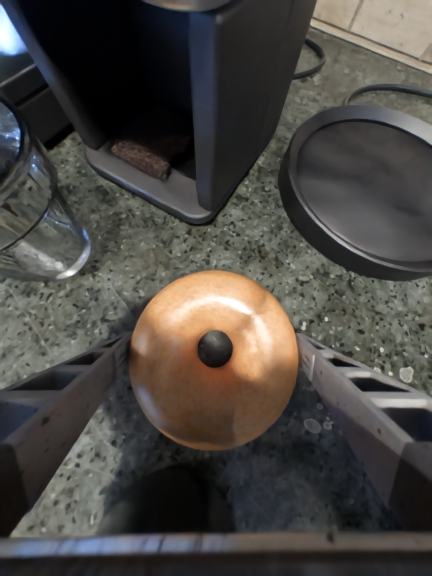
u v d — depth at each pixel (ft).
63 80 0.405
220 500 0.339
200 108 0.294
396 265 0.466
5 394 0.209
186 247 0.526
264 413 0.301
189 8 0.195
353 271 0.531
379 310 0.508
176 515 0.263
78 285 0.474
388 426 0.180
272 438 0.404
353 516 0.375
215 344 0.454
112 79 0.483
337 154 0.601
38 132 0.544
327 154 0.598
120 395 0.409
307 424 0.416
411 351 0.481
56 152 0.594
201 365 0.351
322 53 0.833
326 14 0.884
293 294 0.505
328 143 0.614
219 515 0.302
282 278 0.517
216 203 0.490
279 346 0.330
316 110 0.741
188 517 0.265
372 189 0.567
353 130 0.641
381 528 0.372
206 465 0.383
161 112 0.575
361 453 0.211
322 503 0.377
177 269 0.504
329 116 0.638
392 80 0.836
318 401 0.432
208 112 0.292
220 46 0.229
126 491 0.341
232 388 0.313
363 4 0.820
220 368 0.361
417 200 0.566
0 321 0.437
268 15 0.281
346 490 0.386
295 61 0.478
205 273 0.376
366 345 0.478
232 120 0.344
